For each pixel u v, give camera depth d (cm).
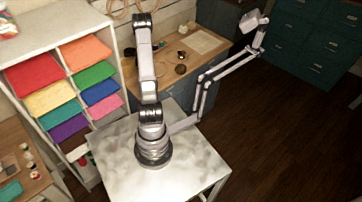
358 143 199.1
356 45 198.7
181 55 150.2
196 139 116.9
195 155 110.7
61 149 128.2
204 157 109.9
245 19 80.4
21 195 95.8
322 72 233.5
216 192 126.0
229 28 287.5
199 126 213.9
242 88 247.1
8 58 76.5
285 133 207.2
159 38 171.1
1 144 112.8
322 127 211.0
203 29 178.8
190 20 183.7
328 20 205.3
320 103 230.9
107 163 108.6
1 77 86.0
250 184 176.1
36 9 100.4
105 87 123.3
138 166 107.3
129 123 124.4
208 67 164.5
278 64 268.4
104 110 131.1
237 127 212.5
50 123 108.6
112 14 119.9
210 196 137.6
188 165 107.3
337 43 209.3
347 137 203.4
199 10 311.6
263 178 179.2
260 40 84.7
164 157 105.4
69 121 125.3
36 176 98.2
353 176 179.2
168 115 127.8
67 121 125.4
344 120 216.1
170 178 103.1
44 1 102.1
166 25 167.6
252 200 168.1
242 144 200.2
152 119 82.2
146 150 94.2
